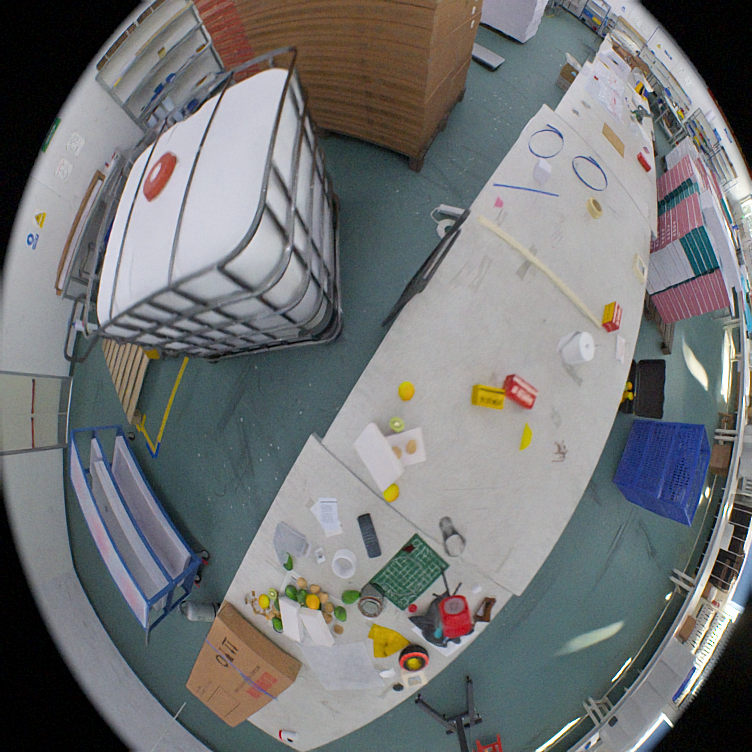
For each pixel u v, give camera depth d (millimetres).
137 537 1067
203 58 1291
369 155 1736
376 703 901
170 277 529
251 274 675
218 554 1639
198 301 681
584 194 986
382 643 904
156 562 1094
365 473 948
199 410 1678
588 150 1000
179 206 545
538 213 980
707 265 688
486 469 946
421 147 1528
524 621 1607
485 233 975
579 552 1624
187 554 1401
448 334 962
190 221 542
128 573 761
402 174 1728
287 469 1663
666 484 1038
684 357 1671
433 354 960
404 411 954
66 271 943
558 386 954
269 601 907
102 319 569
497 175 986
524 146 995
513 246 963
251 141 559
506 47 1824
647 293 1564
